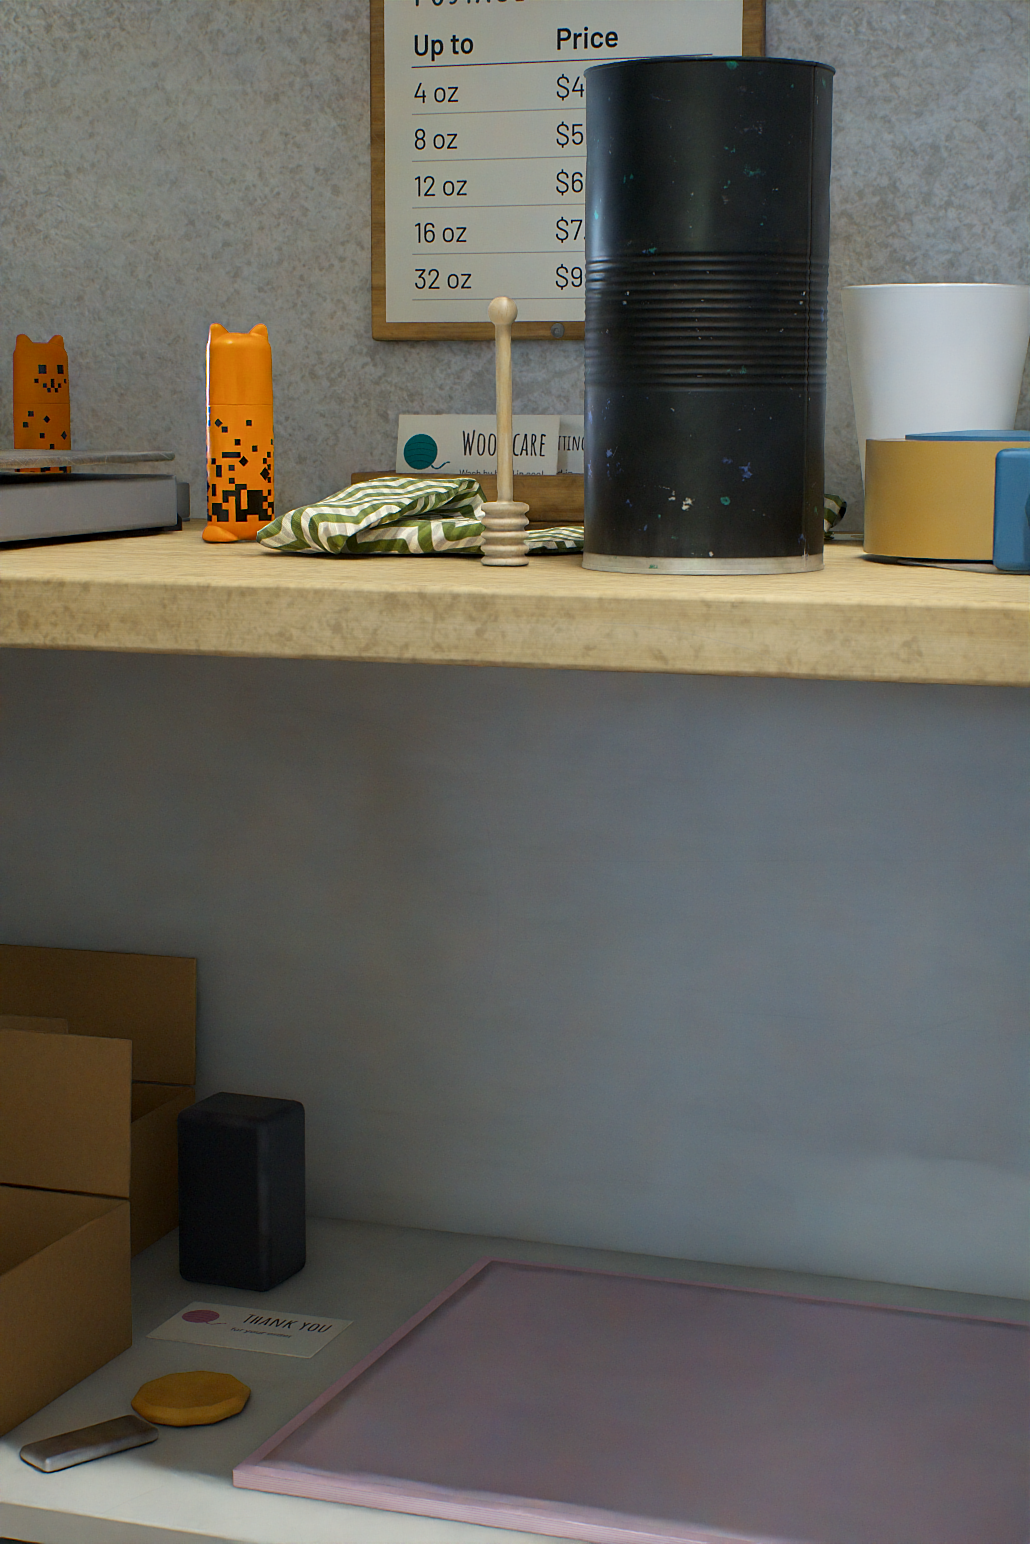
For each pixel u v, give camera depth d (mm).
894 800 1395
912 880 1397
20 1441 1212
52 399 1487
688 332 1046
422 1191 1519
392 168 1454
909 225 1377
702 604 964
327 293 1492
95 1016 1552
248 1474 1159
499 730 1466
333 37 1471
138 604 1042
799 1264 1447
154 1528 1125
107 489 1292
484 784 1473
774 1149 1443
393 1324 1364
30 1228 1342
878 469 1128
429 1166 1515
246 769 1522
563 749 1454
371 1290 1415
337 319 1492
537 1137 1490
